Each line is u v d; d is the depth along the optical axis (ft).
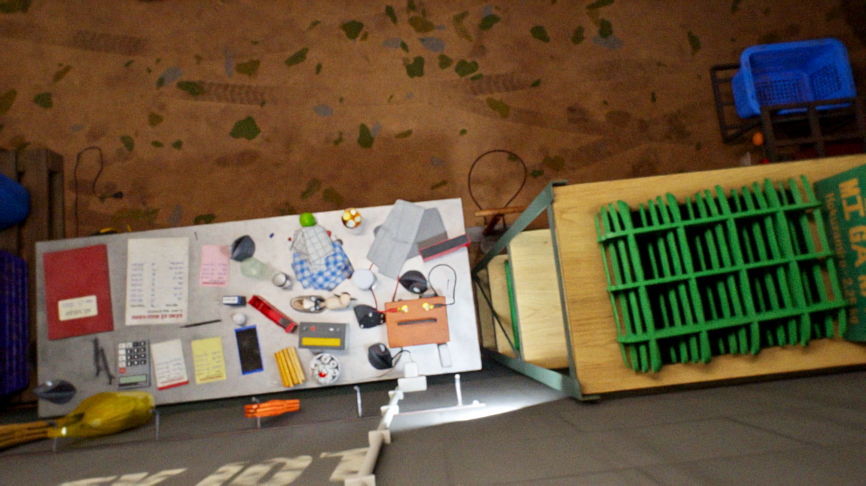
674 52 9.893
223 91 9.758
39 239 8.936
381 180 9.561
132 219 9.452
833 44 7.837
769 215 3.372
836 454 1.923
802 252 3.307
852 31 9.961
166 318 6.472
